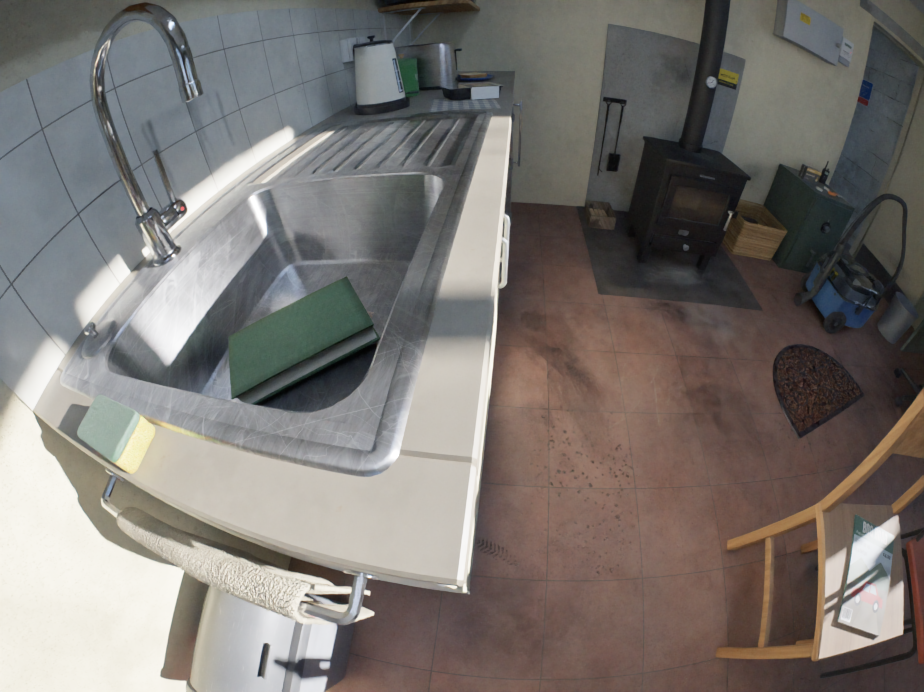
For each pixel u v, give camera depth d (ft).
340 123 2.761
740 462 3.433
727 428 3.762
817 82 3.918
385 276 2.009
